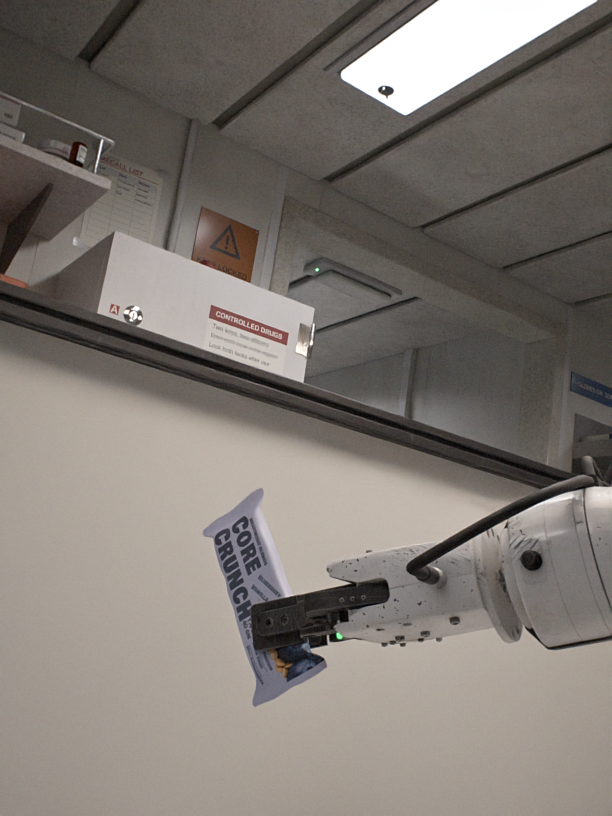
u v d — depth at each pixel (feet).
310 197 6.726
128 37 5.366
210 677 3.045
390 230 7.170
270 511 3.272
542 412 8.095
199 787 2.972
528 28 4.676
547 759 3.998
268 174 6.521
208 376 3.070
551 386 8.086
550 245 7.238
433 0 4.635
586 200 6.455
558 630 1.621
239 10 4.978
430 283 7.411
